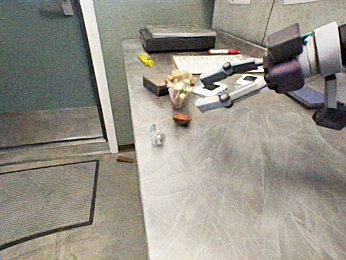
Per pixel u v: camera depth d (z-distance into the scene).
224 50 0.926
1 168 1.529
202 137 0.391
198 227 0.241
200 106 0.263
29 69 1.434
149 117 0.451
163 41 0.901
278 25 0.761
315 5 0.636
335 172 0.322
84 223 1.165
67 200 1.287
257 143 0.378
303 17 0.667
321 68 0.199
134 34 1.249
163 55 0.900
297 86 0.214
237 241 0.228
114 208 1.248
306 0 0.658
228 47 1.051
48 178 1.435
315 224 0.250
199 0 1.227
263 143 0.378
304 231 0.242
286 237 0.235
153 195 0.277
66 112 1.649
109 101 1.428
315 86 0.613
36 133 1.691
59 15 1.309
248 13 0.925
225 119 0.448
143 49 0.988
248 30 0.935
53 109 1.614
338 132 0.413
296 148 0.367
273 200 0.274
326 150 0.365
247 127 0.423
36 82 1.485
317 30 0.202
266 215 0.255
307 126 0.429
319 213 0.262
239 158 0.342
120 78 1.373
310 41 0.202
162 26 1.068
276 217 0.254
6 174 1.472
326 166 0.331
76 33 1.374
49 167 1.528
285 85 0.216
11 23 1.299
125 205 1.267
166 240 0.228
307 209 0.265
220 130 0.412
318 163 0.336
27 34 1.333
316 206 0.270
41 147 1.718
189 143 0.374
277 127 0.424
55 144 1.753
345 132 0.413
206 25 1.310
